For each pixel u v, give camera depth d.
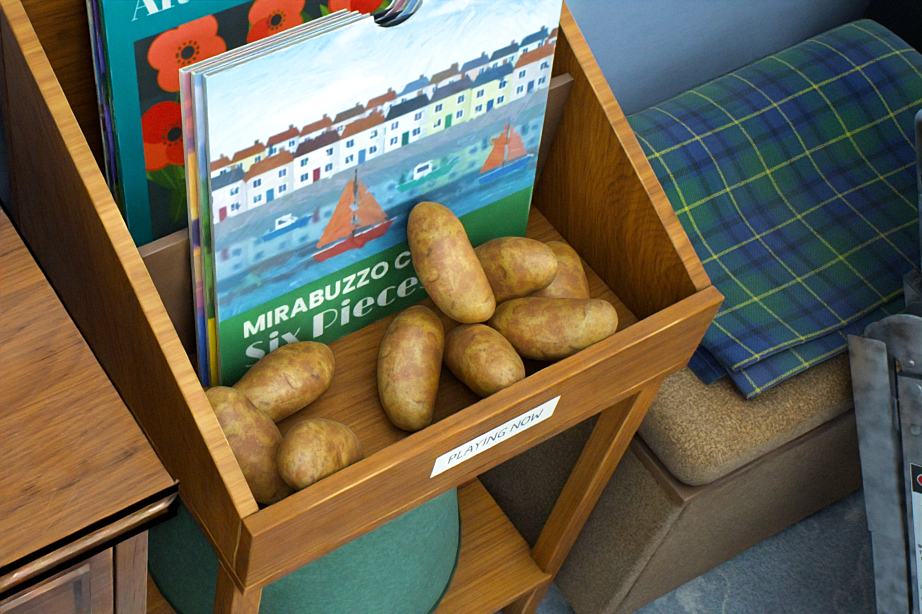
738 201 1.418
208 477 1.006
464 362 1.083
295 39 0.950
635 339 1.088
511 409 1.049
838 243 1.402
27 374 0.781
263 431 1.050
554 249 1.183
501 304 1.144
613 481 1.409
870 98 1.496
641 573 1.470
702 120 1.451
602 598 1.514
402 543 1.344
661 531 1.371
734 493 1.401
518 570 1.510
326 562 1.323
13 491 0.735
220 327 1.087
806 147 1.464
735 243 1.394
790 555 1.701
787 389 1.322
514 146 1.142
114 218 1.003
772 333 1.317
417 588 1.419
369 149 1.051
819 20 1.869
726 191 1.417
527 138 1.145
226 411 1.041
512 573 1.507
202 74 0.925
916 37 1.700
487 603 1.484
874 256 1.394
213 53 1.111
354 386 1.150
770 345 1.304
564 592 1.587
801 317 1.339
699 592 1.665
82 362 0.788
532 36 1.069
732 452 1.287
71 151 1.007
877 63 1.517
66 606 0.811
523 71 1.089
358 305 1.164
